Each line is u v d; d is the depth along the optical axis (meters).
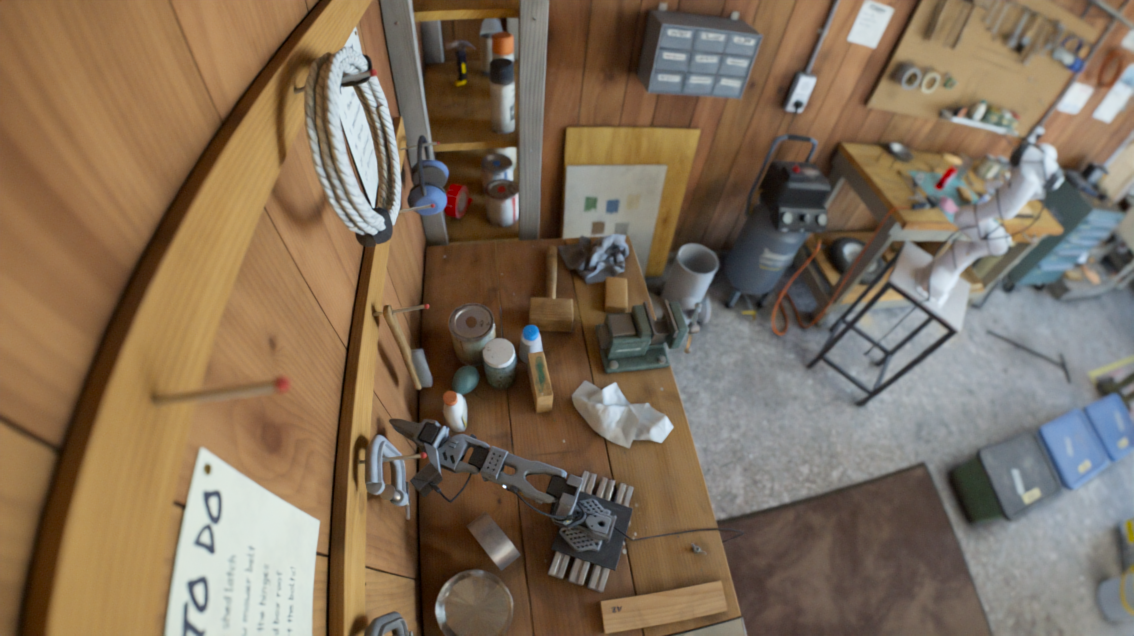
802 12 1.491
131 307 0.195
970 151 2.187
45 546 0.121
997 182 1.635
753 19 1.516
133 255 0.209
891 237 1.870
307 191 0.483
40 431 0.136
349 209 0.415
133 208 0.208
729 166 2.135
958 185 1.945
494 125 1.183
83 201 0.169
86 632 0.120
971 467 1.819
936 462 2.009
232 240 0.292
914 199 1.840
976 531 1.785
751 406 2.146
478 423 1.031
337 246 0.583
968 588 1.613
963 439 2.096
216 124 0.293
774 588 1.640
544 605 0.813
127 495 0.168
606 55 1.590
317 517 0.432
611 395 1.089
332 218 0.566
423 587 0.811
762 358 2.319
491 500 0.930
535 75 0.995
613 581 0.850
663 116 1.854
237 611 0.258
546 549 0.879
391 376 0.831
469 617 0.777
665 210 2.242
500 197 1.392
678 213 2.268
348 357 0.588
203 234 0.256
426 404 1.046
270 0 0.359
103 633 0.129
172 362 0.218
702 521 0.934
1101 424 1.889
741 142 2.023
